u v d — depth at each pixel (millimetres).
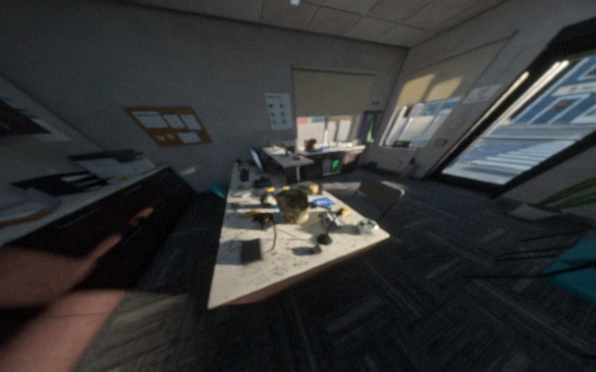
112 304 870
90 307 779
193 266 1186
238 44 1430
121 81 1346
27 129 952
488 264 1042
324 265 634
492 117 1707
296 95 1950
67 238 800
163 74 1405
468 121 1783
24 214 728
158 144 1821
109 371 674
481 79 1577
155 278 1106
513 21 1300
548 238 1223
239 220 835
